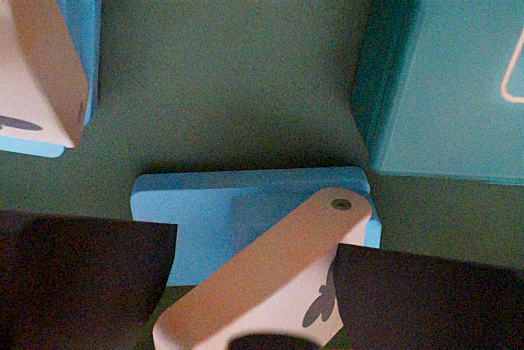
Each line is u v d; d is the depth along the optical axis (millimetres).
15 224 64
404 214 187
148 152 167
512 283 69
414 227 191
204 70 153
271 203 162
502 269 72
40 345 75
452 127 129
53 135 125
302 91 158
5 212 68
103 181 172
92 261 87
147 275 116
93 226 85
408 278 98
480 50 118
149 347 219
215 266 182
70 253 78
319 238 144
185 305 125
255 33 148
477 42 117
